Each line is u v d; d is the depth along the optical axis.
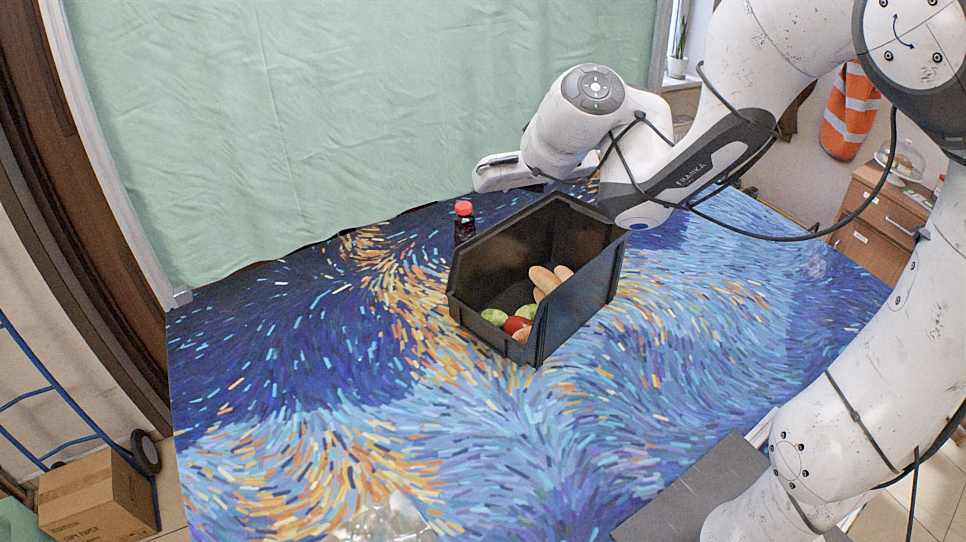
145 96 0.750
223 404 0.786
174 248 0.964
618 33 1.339
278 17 0.824
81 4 0.565
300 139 1.009
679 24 1.995
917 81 0.168
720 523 0.523
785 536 0.401
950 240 0.207
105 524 1.135
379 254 1.140
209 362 0.866
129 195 0.840
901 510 1.245
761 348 0.868
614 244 0.844
